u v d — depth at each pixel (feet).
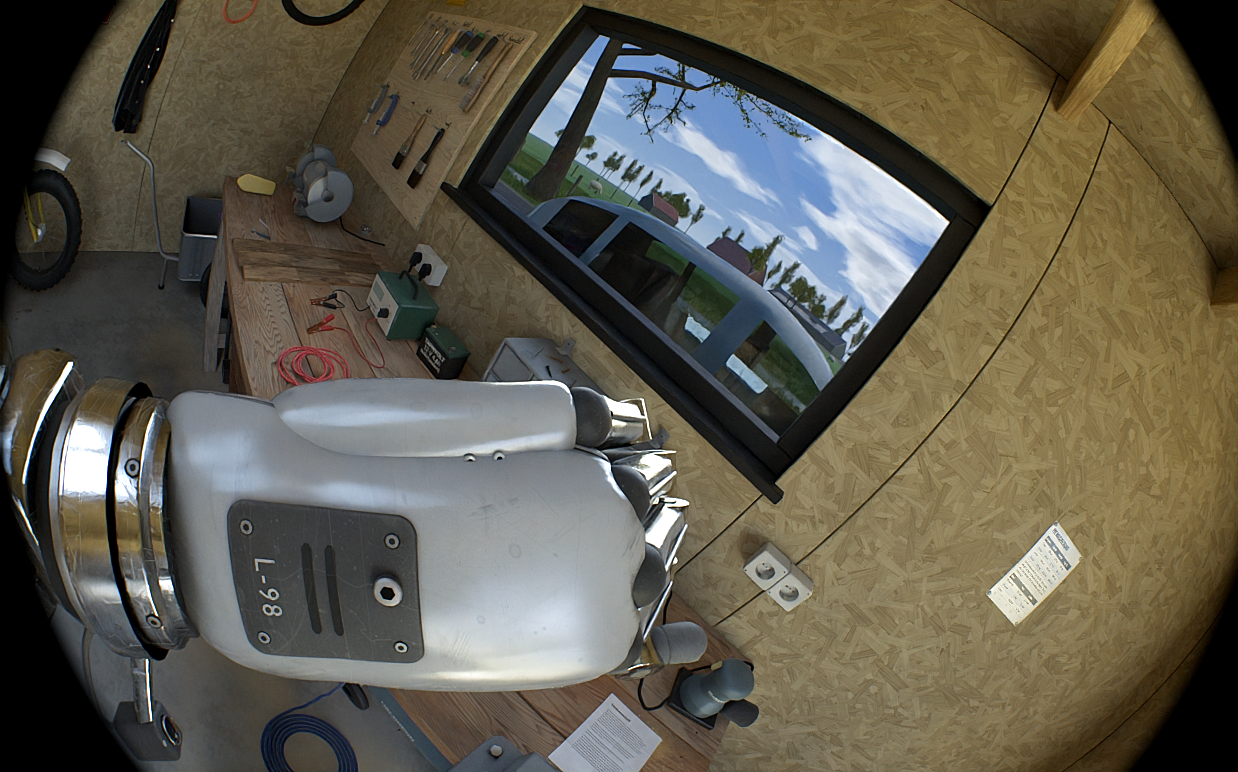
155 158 3.142
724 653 2.572
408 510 0.234
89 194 2.060
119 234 3.133
